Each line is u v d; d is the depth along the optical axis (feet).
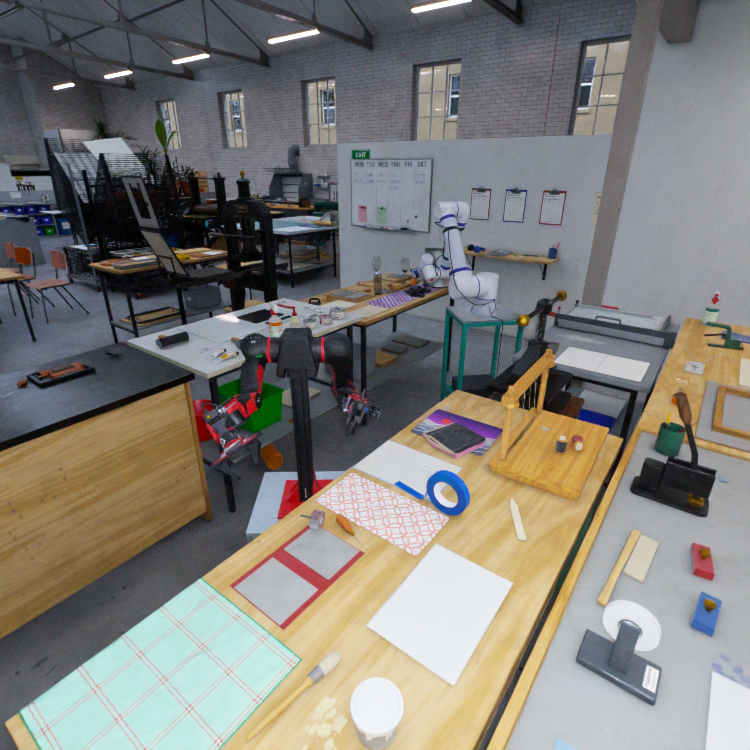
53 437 5.955
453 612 3.343
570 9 29.469
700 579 3.645
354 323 10.452
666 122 13.067
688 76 12.481
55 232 43.078
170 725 2.671
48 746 2.571
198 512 8.171
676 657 3.061
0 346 16.640
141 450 6.994
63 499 6.247
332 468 9.960
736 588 3.568
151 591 7.048
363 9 35.283
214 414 4.396
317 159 45.213
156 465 7.263
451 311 11.440
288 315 10.022
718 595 3.509
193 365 7.548
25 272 28.349
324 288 24.917
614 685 2.892
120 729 2.651
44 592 6.348
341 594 3.501
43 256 30.688
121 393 6.600
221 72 49.107
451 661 3.010
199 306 17.989
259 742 2.596
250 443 4.425
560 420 5.629
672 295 14.316
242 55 42.694
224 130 52.245
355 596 3.486
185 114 54.673
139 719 2.699
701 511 4.323
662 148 13.307
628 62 9.440
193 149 55.833
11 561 5.915
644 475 4.569
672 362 7.760
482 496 4.558
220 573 3.678
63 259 19.390
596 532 4.067
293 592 3.506
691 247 13.643
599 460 5.132
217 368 7.440
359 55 39.094
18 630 6.444
